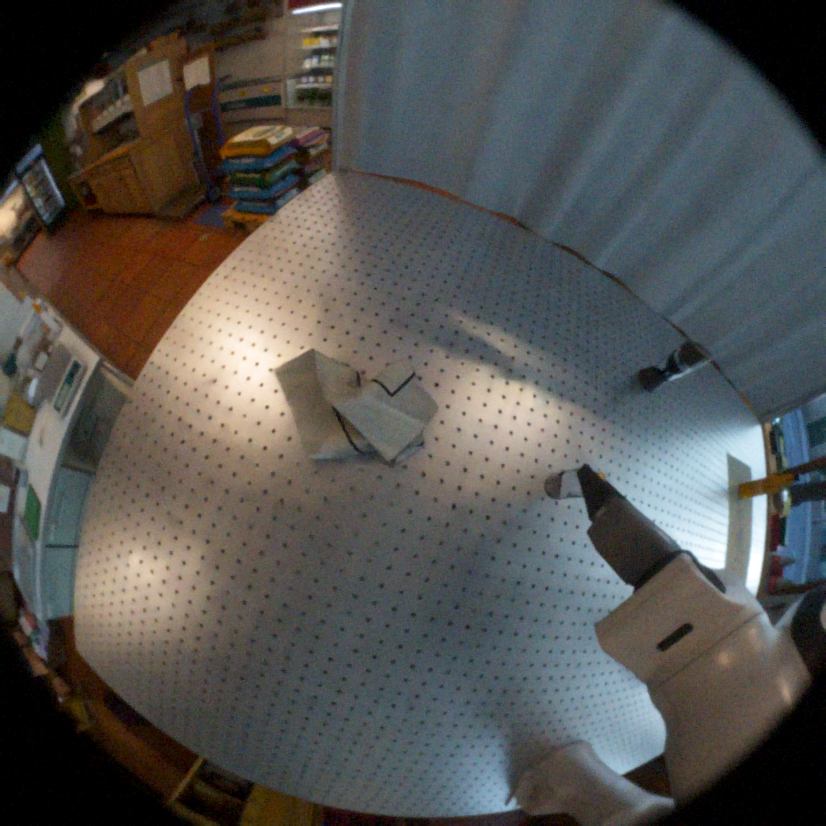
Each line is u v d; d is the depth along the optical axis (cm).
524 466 37.8
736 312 44.4
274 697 20.5
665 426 46.7
